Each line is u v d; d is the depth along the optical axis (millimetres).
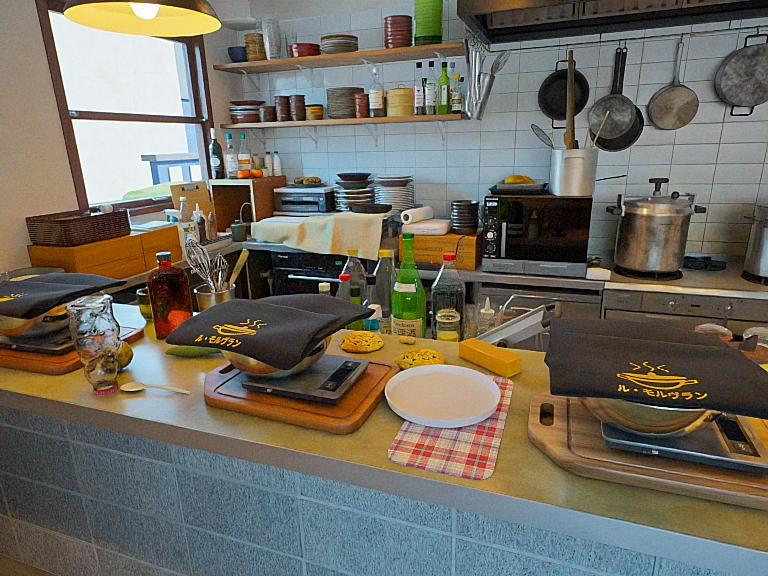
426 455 748
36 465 1631
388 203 2928
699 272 2438
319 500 1237
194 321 936
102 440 1472
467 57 2225
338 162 3255
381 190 2962
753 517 617
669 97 2423
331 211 3130
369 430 821
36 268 2044
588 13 2438
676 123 2459
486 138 2891
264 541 1349
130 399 945
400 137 3065
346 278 1519
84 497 1588
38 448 1600
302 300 1032
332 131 3209
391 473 719
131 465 1459
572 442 741
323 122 2908
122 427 903
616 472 677
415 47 2612
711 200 2591
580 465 692
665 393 632
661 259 2290
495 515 677
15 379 1042
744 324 2191
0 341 1141
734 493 633
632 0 2346
